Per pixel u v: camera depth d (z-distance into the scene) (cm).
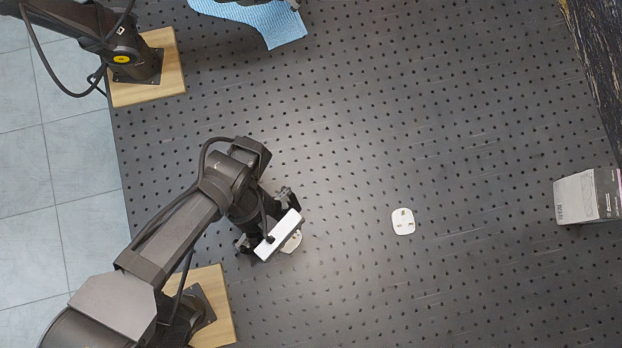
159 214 54.7
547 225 92.1
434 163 94.3
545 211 92.6
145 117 95.7
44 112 170.0
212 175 62.8
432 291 89.6
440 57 98.6
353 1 100.8
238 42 98.9
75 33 76.4
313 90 97.0
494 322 88.6
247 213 74.5
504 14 100.5
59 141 168.0
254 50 98.6
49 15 69.6
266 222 71.2
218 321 87.2
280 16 99.1
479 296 89.5
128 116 95.7
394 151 94.7
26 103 170.6
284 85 97.2
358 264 90.5
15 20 176.6
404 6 100.7
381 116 96.1
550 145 95.1
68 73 172.8
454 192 93.2
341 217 92.2
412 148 94.8
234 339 86.6
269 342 87.7
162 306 73.0
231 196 62.6
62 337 45.0
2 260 160.1
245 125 95.5
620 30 85.7
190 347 75.1
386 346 87.7
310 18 100.0
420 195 93.1
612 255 91.1
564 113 96.4
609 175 80.0
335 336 88.0
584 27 94.7
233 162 64.7
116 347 45.5
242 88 97.0
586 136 95.5
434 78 97.7
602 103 94.7
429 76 97.7
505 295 89.6
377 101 96.7
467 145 95.0
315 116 96.0
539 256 91.0
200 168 60.7
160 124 95.4
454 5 101.7
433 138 95.3
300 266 90.3
